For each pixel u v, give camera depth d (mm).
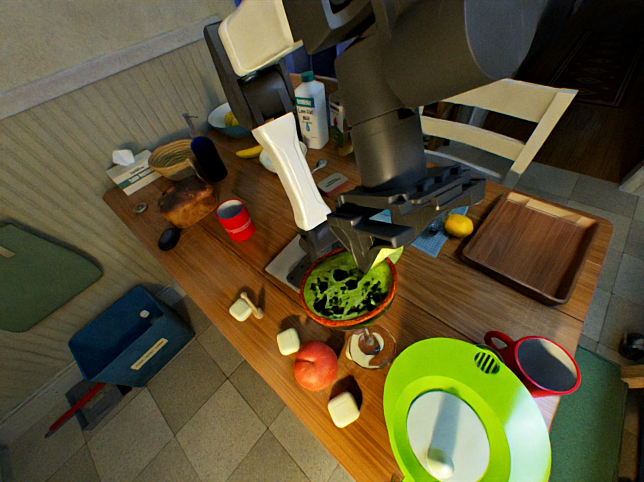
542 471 266
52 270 908
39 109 750
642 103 2032
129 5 785
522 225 602
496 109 702
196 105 1069
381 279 280
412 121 182
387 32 137
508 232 596
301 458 984
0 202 782
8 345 979
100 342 1213
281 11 188
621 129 1879
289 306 567
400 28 131
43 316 962
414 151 190
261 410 1101
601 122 1959
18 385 1075
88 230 994
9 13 637
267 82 356
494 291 524
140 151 997
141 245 1183
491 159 1876
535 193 1623
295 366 427
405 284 560
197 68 1006
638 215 1425
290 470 967
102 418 1162
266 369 492
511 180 757
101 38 775
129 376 1124
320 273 321
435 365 339
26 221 847
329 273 315
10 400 1080
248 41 272
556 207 592
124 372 1092
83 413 1191
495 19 111
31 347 1042
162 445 1073
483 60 114
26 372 1074
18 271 840
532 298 505
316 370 411
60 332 1099
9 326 896
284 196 798
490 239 591
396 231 181
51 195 862
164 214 716
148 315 1354
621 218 1428
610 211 1466
